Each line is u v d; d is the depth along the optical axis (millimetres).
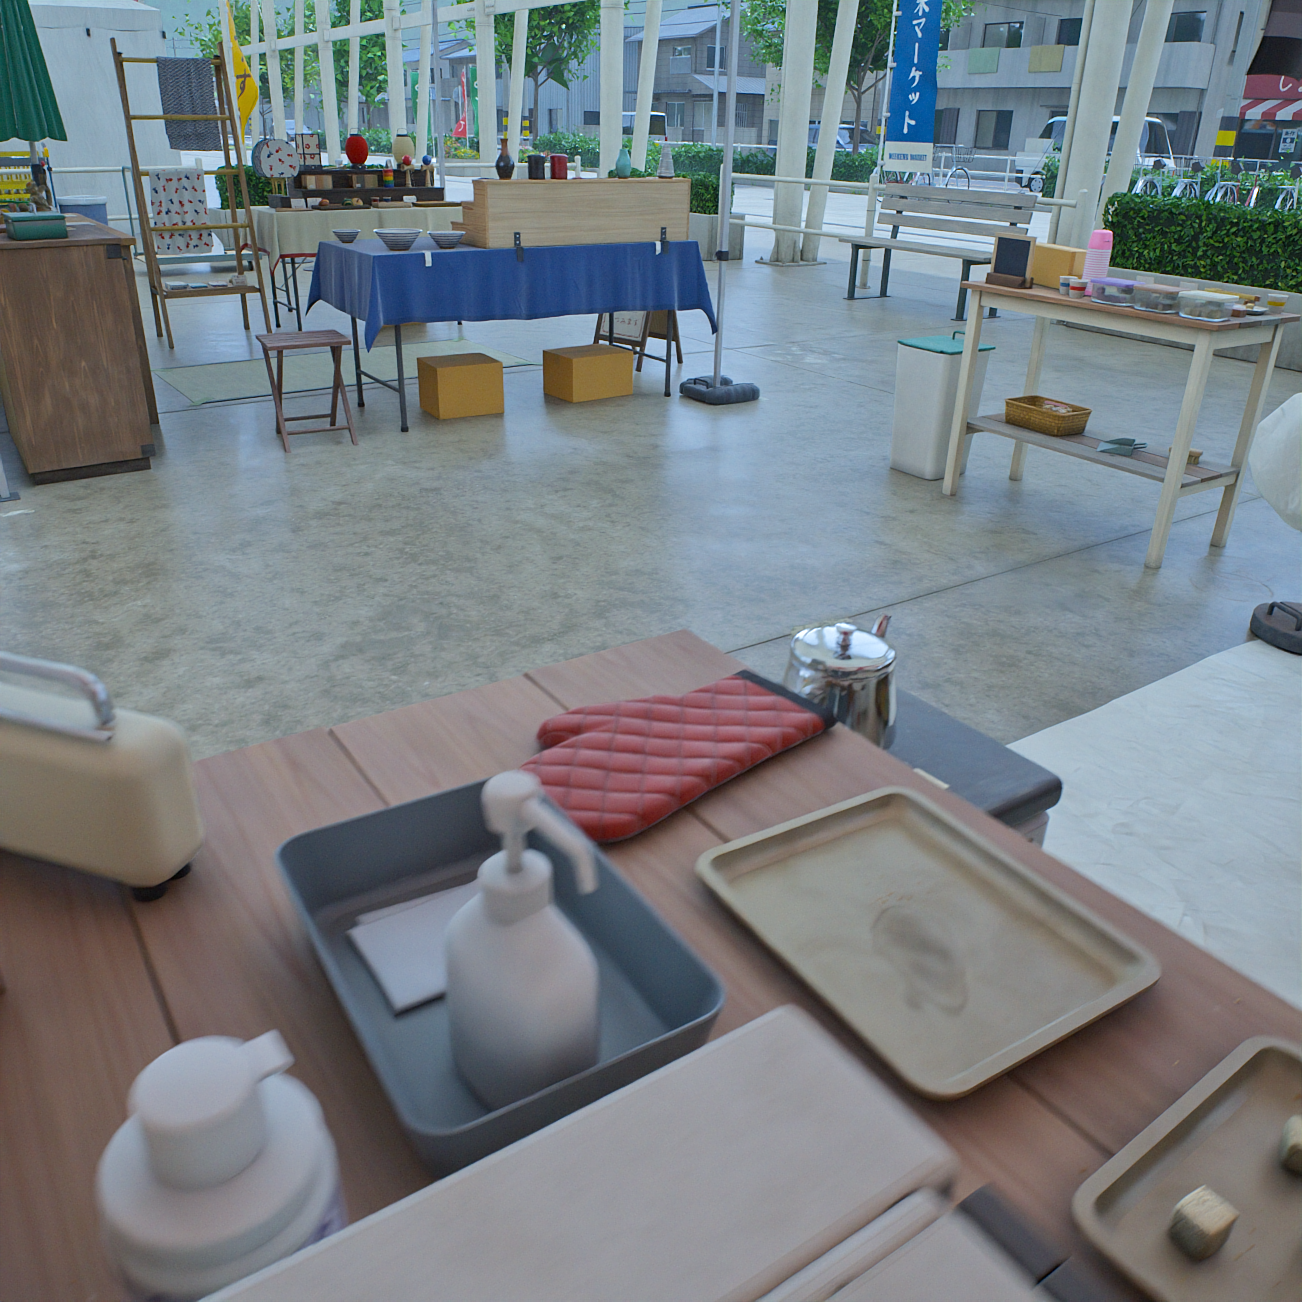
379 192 6387
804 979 602
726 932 660
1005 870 700
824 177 9993
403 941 633
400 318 4134
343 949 632
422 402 4726
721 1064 280
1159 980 627
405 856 683
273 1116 344
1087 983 619
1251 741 2264
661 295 4742
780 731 846
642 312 5497
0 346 3438
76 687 631
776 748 836
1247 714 2372
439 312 4208
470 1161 476
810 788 806
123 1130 340
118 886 686
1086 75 7204
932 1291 224
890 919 667
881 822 761
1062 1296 228
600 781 775
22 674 642
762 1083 274
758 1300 223
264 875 699
